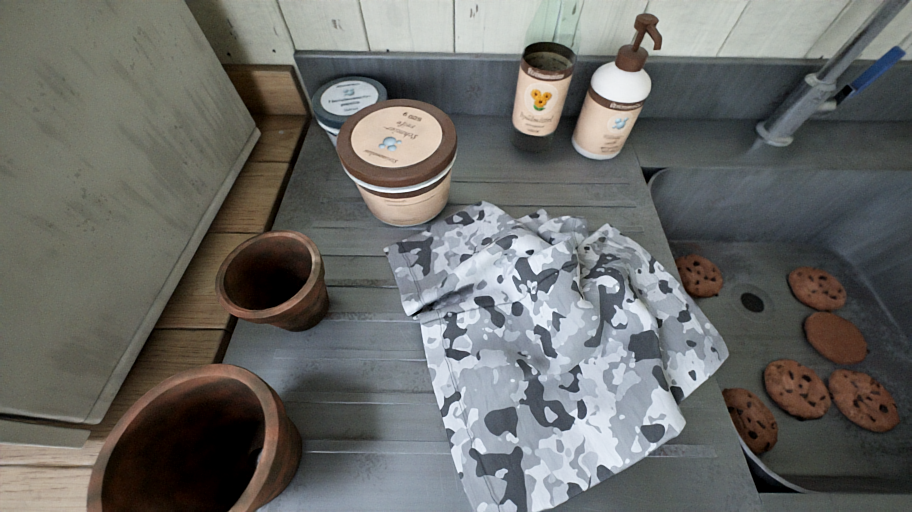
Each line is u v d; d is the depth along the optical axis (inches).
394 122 15.46
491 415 12.08
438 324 13.52
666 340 14.01
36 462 11.84
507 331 14.16
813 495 11.56
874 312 22.15
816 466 17.66
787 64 18.94
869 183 20.37
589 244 15.95
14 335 9.55
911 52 19.00
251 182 18.66
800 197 21.32
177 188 14.49
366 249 16.39
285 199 18.06
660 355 12.57
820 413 18.55
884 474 17.47
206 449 11.19
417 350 13.91
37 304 10.02
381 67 19.31
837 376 19.61
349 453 12.06
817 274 22.99
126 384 13.18
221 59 19.72
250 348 13.95
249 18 17.92
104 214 11.69
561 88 16.72
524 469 11.65
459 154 19.95
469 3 17.25
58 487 11.47
